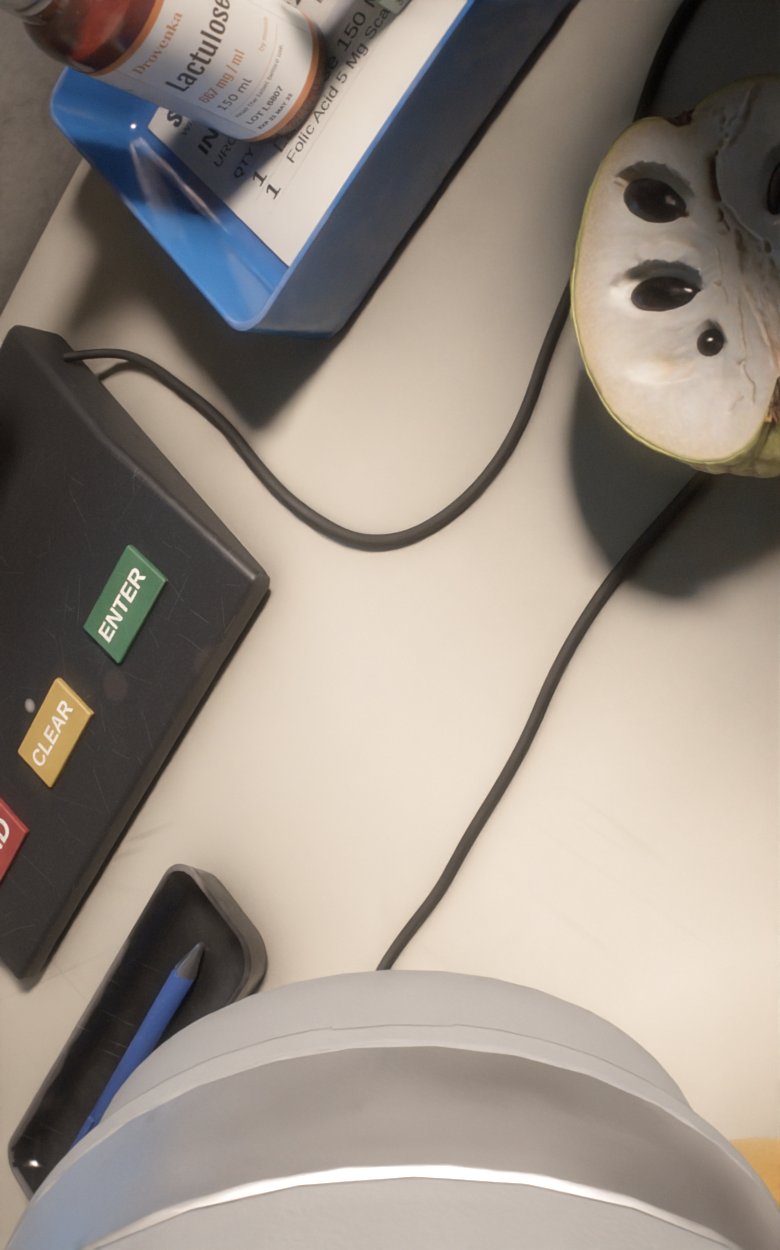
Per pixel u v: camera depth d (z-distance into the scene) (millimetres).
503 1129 85
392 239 417
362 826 429
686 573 357
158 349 505
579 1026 139
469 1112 87
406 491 422
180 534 459
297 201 454
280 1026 134
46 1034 537
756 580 343
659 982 356
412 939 413
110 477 472
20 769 512
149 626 470
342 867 433
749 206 293
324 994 141
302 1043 99
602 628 374
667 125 308
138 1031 478
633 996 361
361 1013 134
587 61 382
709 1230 79
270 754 457
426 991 140
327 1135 84
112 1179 88
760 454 298
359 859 429
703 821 350
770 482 342
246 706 465
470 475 406
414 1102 88
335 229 396
